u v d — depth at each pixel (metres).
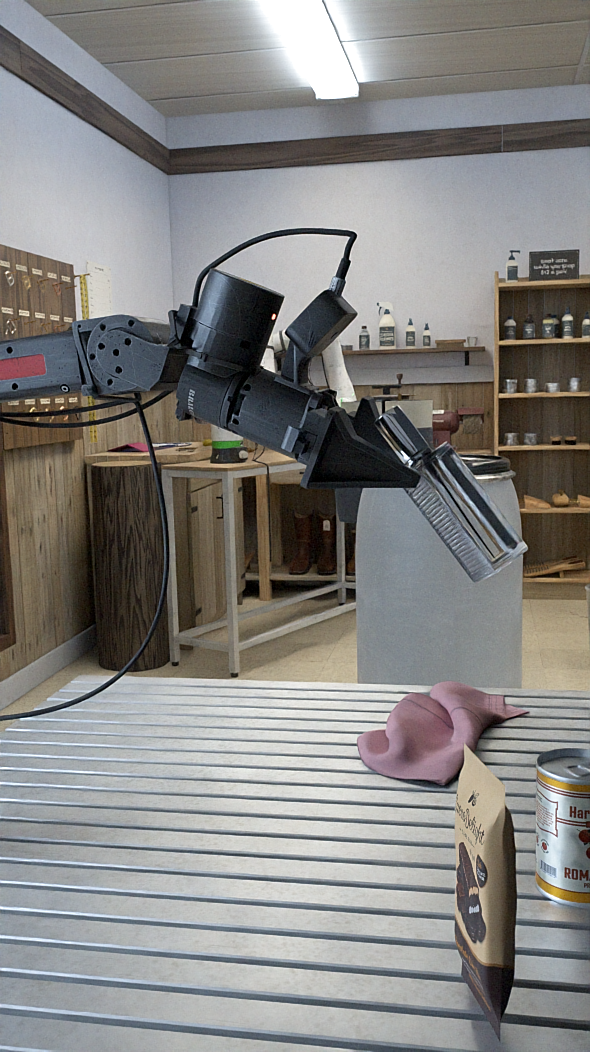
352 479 0.733
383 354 5.636
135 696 1.398
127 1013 0.686
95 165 4.655
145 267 5.343
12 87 3.837
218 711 1.323
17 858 0.919
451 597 2.745
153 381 0.767
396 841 0.936
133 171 5.158
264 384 0.759
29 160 3.981
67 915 0.821
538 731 1.217
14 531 3.864
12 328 3.759
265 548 5.496
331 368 5.062
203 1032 0.672
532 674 4.020
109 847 0.946
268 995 0.705
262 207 5.642
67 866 0.910
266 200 5.632
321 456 0.721
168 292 5.731
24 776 1.116
